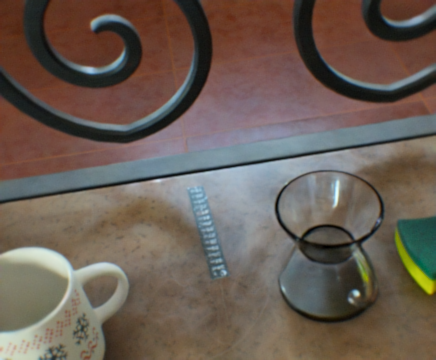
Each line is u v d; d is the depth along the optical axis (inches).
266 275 25.87
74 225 28.68
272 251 26.69
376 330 23.77
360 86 29.72
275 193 28.98
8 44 86.35
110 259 27.14
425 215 27.36
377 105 71.21
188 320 24.72
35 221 29.06
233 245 27.09
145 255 27.13
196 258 26.78
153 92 76.46
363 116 70.14
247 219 28.04
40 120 28.60
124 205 29.27
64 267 22.48
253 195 29.01
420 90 30.17
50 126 28.87
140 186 30.04
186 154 31.92
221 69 78.51
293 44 80.84
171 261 26.78
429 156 29.77
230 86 75.99
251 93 74.71
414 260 24.68
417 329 23.67
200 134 70.43
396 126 32.00
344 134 31.93
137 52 27.05
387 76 74.63
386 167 29.52
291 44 80.88
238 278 25.89
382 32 27.94
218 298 25.30
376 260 25.94
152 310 25.18
